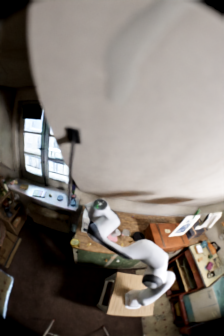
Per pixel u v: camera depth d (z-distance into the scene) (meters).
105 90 0.156
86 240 0.859
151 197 0.924
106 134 0.267
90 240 0.872
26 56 0.178
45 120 0.880
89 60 0.105
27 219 1.432
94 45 0.082
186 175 0.408
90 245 0.821
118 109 0.192
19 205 1.235
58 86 0.147
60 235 1.468
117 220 0.481
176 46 0.062
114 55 0.096
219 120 0.141
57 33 0.052
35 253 0.976
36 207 1.218
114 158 0.375
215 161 0.270
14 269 0.544
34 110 0.831
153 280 0.272
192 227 1.059
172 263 1.169
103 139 0.287
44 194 1.066
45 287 0.570
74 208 1.065
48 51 0.078
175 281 0.792
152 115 0.190
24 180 1.141
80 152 0.370
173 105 0.157
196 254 0.765
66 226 1.321
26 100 0.775
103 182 0.676
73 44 0.077
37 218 1.274
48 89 0.150
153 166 0.384
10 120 0.770
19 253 0.820
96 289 0.796
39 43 0.059
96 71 0.124
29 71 0.338
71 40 0.070
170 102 0.153
